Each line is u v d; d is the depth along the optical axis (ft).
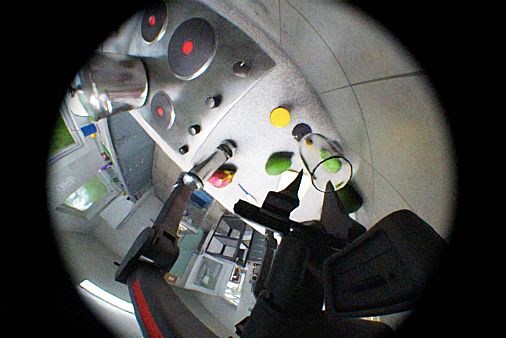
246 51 0.495
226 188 1.605
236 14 0.285
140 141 3.599
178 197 0.883
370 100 0.205
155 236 0.475
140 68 0.507
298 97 0.677
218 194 1.760
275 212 0.311
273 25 0.261
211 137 1.109
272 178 1.281
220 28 0.366
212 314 4.895
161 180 8.003
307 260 0.194
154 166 6.935
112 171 3.466
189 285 5.630
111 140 1.997
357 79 0.194
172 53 0.486
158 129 1.145
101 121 1.279
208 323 3.544
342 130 0.612
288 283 0.181
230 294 11.698
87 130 1.252
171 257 0.510
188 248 9.778
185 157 1.374
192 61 0.555
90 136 1.715
